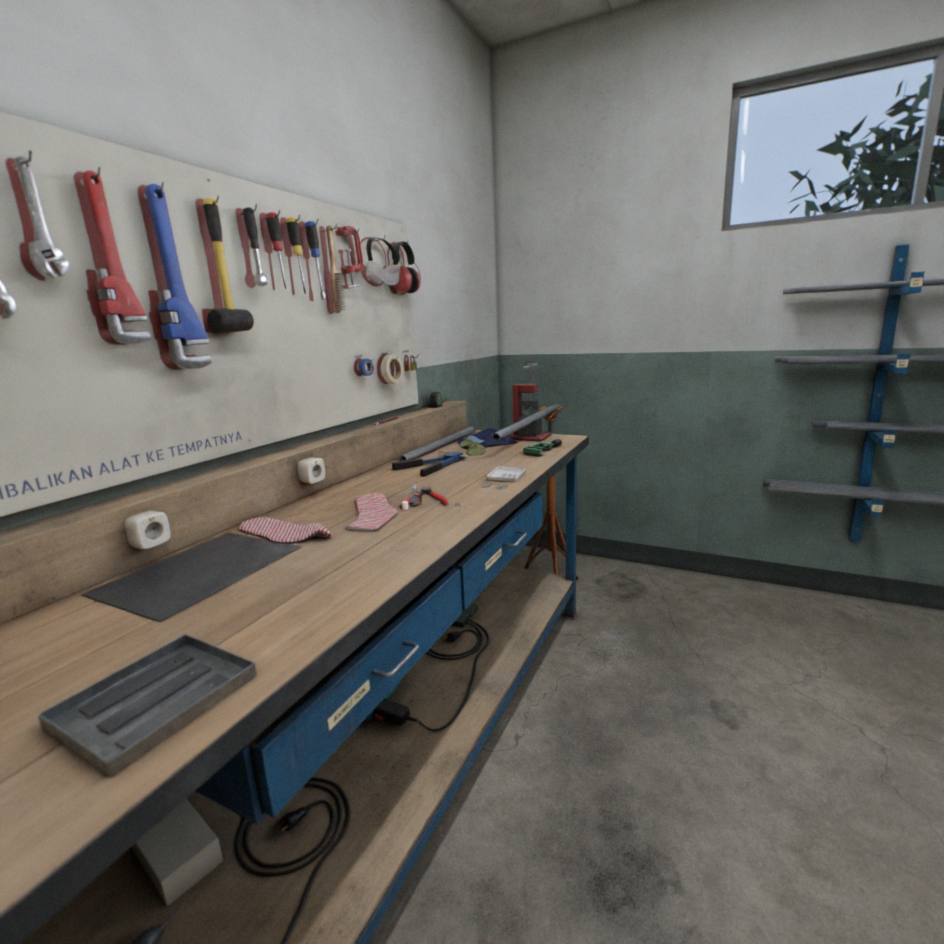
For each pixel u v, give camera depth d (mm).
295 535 1240
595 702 1892
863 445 2357
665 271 2535
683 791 1521
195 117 1262
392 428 1943
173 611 928
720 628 2311
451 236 2424
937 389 2192
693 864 1316
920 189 2110
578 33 2444
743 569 2727
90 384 1082
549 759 1652
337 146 1705
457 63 2350
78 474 1075
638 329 2657
